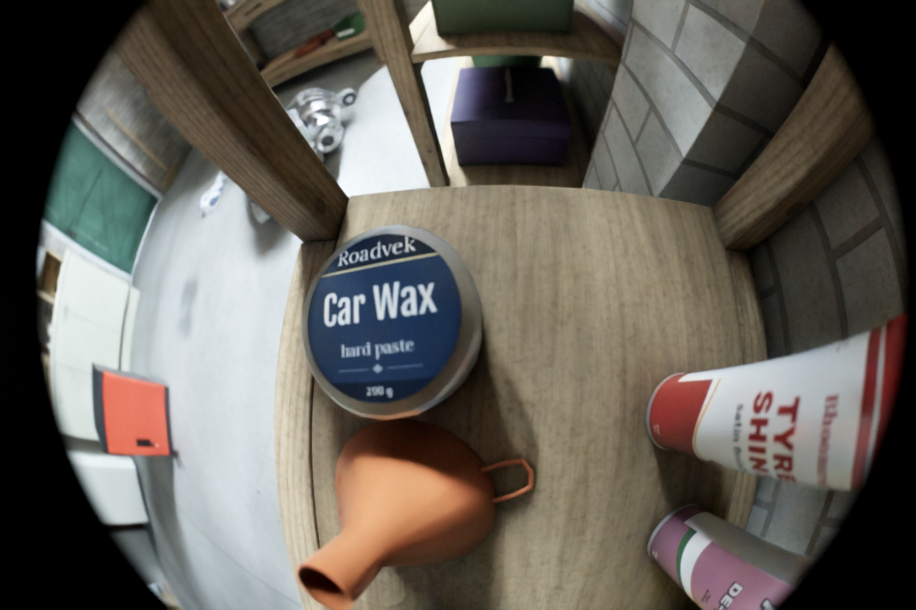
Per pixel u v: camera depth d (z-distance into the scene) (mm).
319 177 185
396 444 144
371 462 129
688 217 194
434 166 601
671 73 168
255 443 633
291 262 825
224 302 818
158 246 1098
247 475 593
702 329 164
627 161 325
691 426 101
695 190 230
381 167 907
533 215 206
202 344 772
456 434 163
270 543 498
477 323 140
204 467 595
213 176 1163
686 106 165
